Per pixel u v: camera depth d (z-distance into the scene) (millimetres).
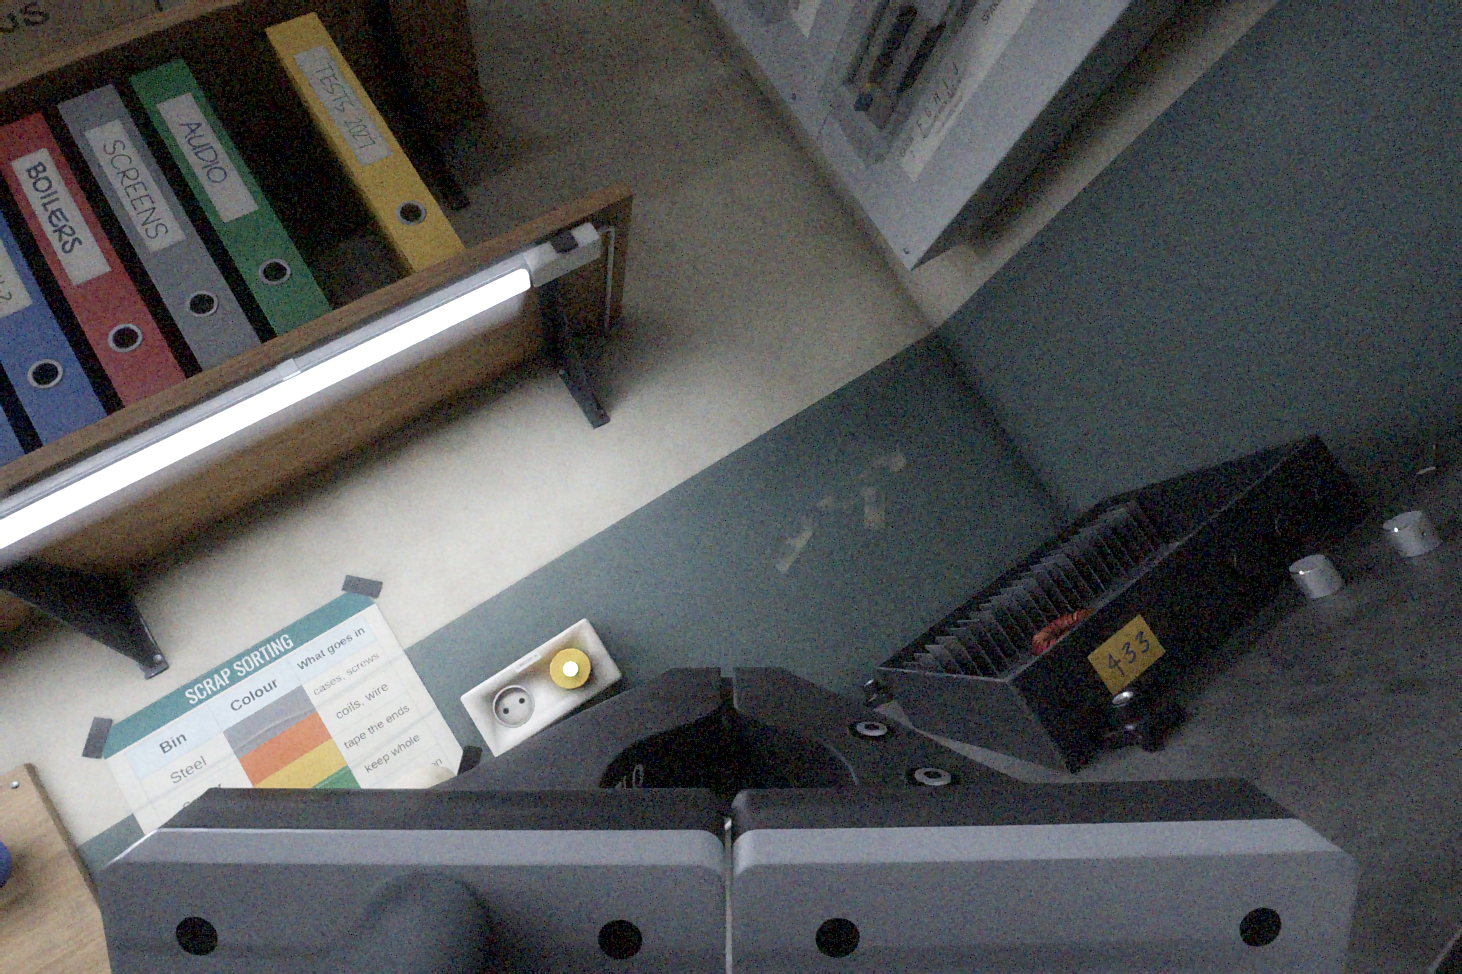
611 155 997
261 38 709
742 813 54
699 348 953
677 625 865
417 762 778
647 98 1029
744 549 901
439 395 837
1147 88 611
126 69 659
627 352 933
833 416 966
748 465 928
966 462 986
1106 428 851
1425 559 419
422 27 804
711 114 1043
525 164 970
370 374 706
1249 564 480
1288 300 604
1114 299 750
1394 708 326
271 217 632
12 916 670
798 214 1030
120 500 642
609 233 722
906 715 739
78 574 704
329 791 57
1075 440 905
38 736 720
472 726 798
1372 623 396
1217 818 51
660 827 52
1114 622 470
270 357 597
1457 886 229
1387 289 538
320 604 798
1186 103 591
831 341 991
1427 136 470
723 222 1004
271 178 865
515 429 884
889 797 55
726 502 911
